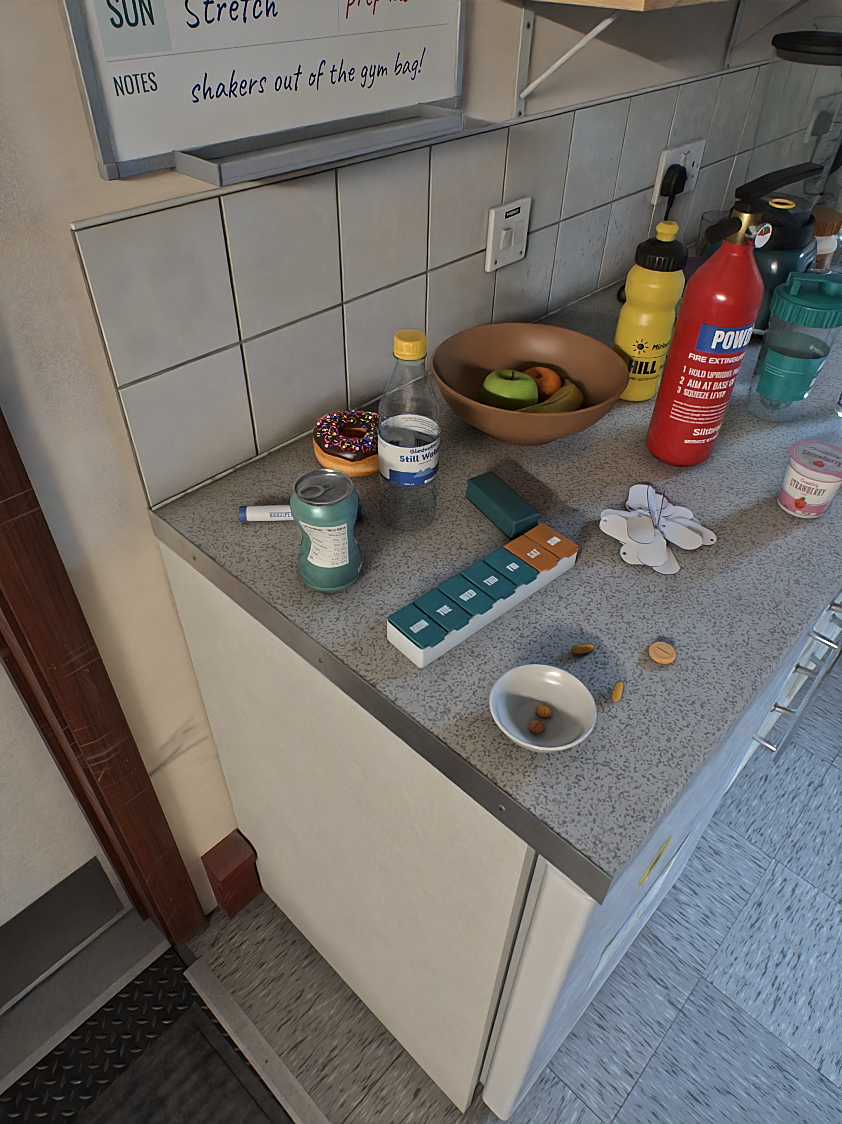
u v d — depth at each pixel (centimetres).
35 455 71.9
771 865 148.3
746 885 145.2
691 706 64.6
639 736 62.2
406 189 89.4
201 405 82.4
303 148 68.7
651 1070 121.8
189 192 70.8
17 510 71.4
